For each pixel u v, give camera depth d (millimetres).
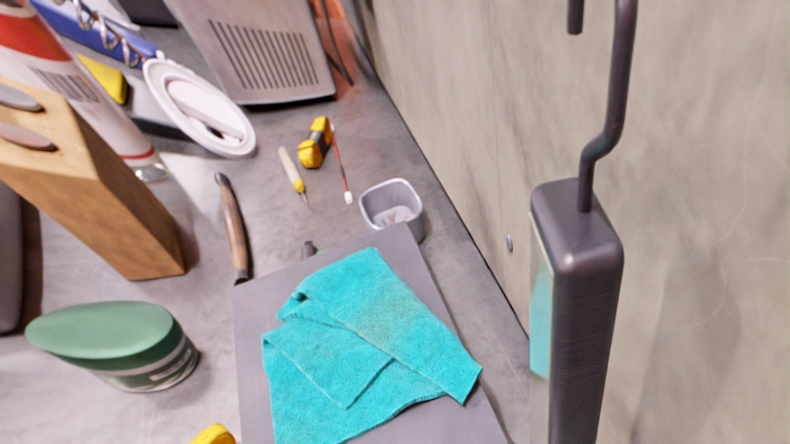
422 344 365
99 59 728
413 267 438
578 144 240
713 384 198
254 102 717
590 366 168
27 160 460
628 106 193
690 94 160
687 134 167
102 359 400
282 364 360
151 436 403
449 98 422
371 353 369
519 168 322
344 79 809
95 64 674
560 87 239
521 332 462
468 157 423
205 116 647
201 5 664
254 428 342
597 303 148
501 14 275
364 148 674
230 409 418
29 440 402
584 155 132
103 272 513
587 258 137
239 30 679
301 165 653
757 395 175
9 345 453
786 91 131
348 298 389
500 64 298
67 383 433
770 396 169
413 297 389
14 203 541
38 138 473
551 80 245
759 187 146
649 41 171
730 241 164
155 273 510
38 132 483
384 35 603
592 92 214
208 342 465
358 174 634
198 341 466
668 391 232
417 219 519
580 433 195
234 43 683
